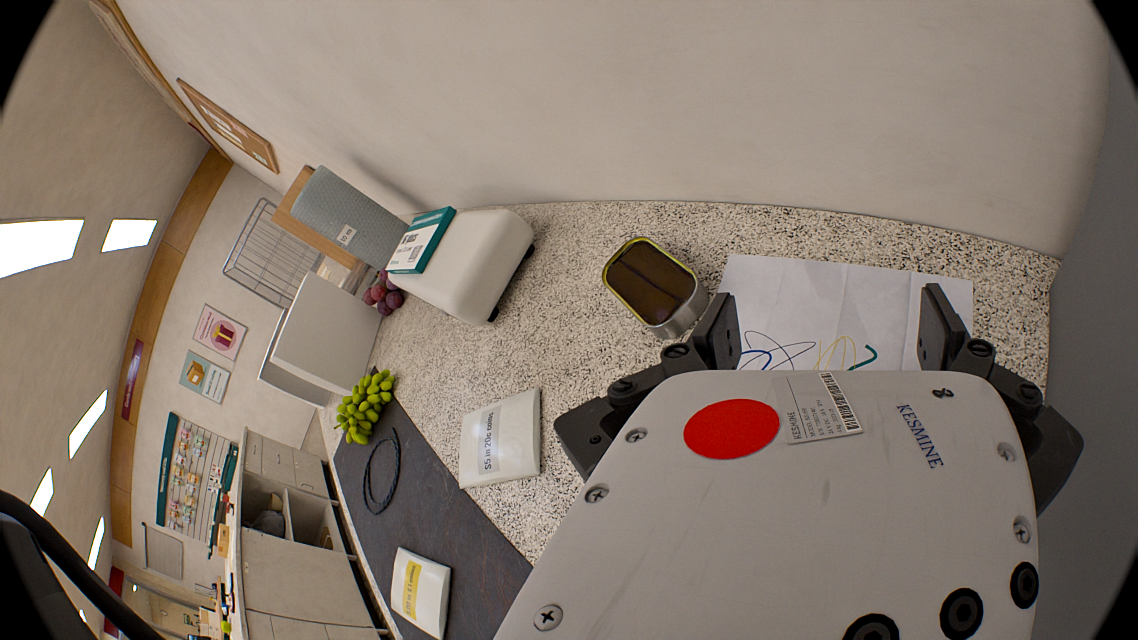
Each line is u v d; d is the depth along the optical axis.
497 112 0.387
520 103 0.353
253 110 0.761
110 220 1.197
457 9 0.245
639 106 0.284
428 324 0.631
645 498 0.065
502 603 0.290
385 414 0.595
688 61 0.215
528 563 0.297
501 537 0.329
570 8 0.211
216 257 2.945
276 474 2.298
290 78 0.482
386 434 0.564
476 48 0.291
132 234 1.665
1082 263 0.061
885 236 0.224
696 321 0.309
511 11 0.232
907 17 0.093
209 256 2.881
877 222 0.232
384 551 0.435
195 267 2.779
